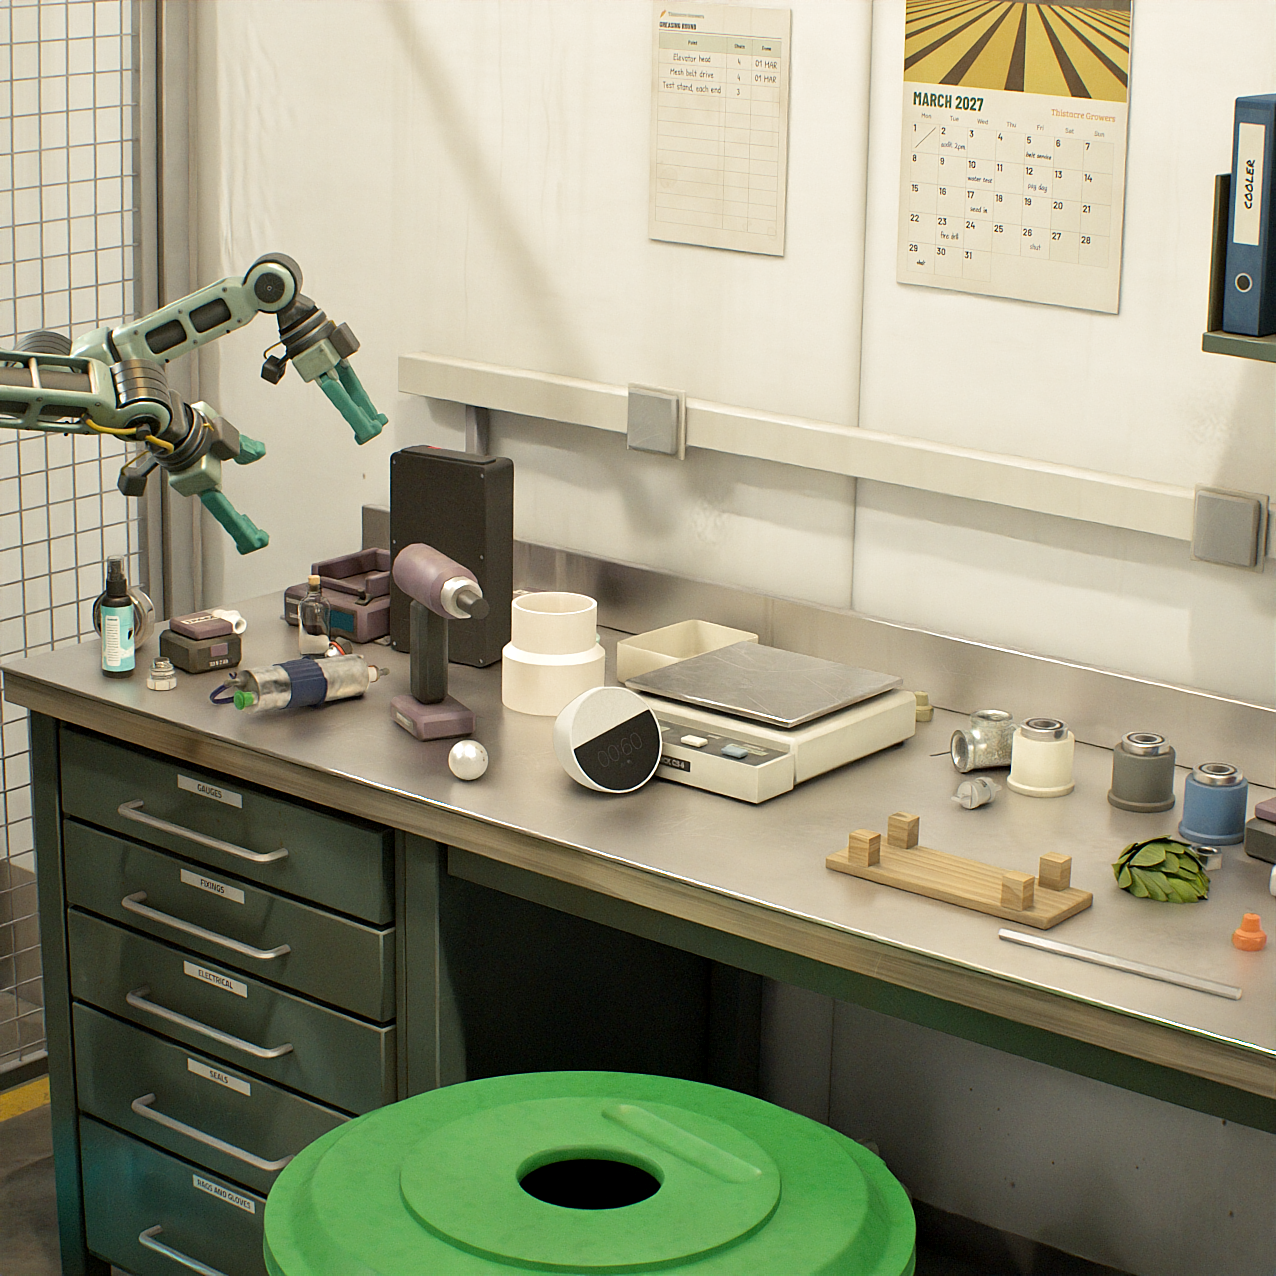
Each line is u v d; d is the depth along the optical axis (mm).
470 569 3491
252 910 3301
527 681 3335
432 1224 2434
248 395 4101
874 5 3294
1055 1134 3448
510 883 3055
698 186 3506
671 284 3569
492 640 3516
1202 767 2968
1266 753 3123
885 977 2703
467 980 3272
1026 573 3319
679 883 2846
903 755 3222
